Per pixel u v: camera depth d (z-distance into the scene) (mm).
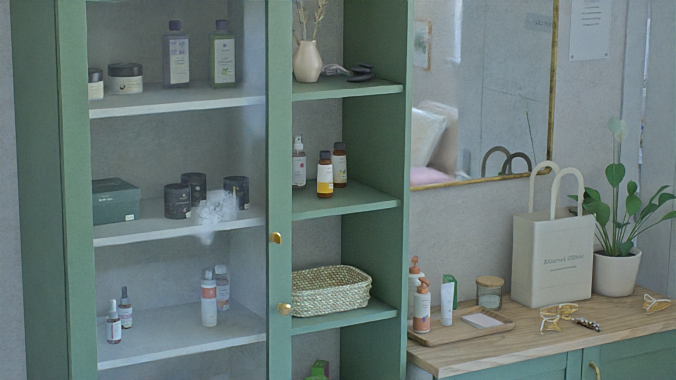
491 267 3933
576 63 3936
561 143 3970
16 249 3197
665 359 3774
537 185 3957
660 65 3997
